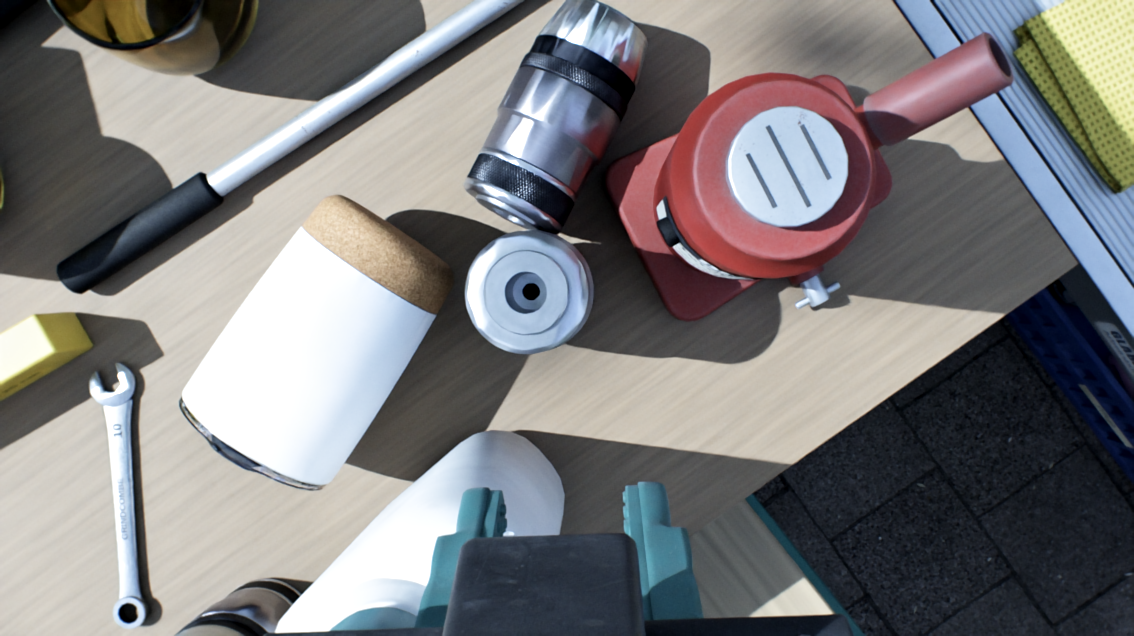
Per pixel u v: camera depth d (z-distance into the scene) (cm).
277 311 48.1
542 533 41.5
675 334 55.3
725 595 72.6
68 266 54.0
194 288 55.8
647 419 55.5
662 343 55.4
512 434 53.7
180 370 56.0
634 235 53.0
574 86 49.3
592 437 55.6
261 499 56.2
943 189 54.7
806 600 72.5
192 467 56.2
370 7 55.0
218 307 55.8
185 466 56.2
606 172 53.1
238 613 49.8
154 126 55.5
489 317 44.9
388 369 49.9
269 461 48.0
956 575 131.7
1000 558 131.5
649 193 52.9
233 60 55.3
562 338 44.9
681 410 55.5
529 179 49.2
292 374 47.6
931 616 132.0
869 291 55.0
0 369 52.1
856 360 55.2
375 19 55.0
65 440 56.3
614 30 49.9
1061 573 131.4
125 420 55.7
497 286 44.6
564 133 49.3
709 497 55.6
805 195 35.3
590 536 19.1
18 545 56.5
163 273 55.8
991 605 131.8
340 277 47.8
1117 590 131.4
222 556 56.3
